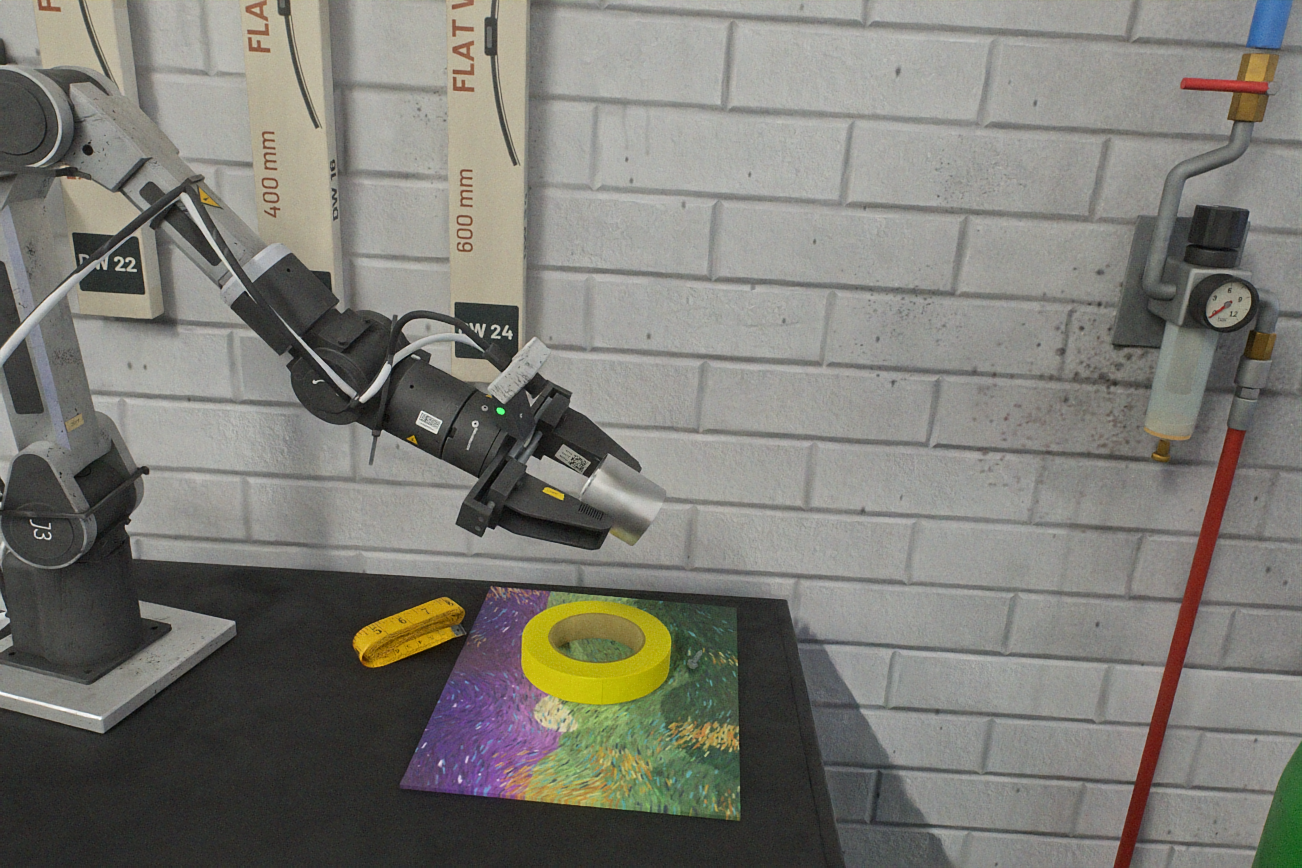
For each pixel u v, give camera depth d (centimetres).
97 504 76.0
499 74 86.9
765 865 66.7
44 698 76.5
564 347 98.4
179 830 66.6
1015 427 100.3
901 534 104.3
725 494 103.2
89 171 68.0
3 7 89.2
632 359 98.7
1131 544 104.2
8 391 73.3
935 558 105.1
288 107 88.3
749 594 106.9
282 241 92.6
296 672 84.0
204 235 70.0
